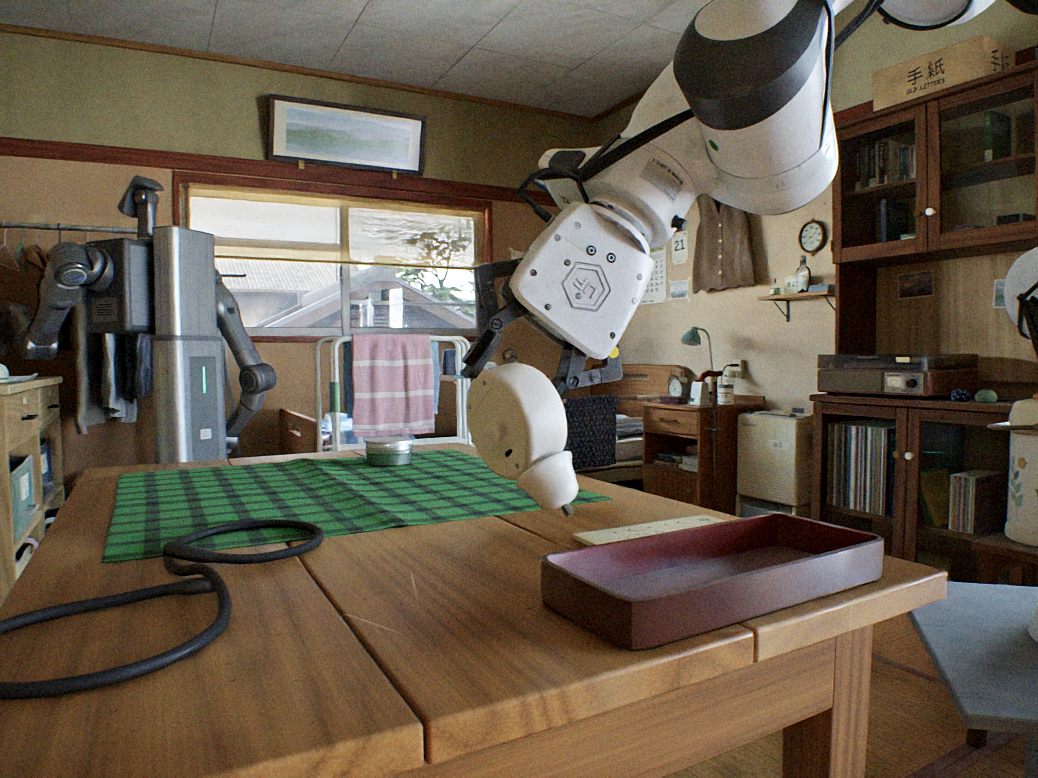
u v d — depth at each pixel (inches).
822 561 16.85
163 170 131.05
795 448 110.69
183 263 84.90
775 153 19.30
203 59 133.21
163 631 15.31
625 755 15.31
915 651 75.16
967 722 19.36
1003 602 28.09
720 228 136.06
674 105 21.85
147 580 18.92
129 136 127.85
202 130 134.03
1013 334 89.90
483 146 163.40
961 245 86.13
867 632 19.47
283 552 20.97
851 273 104.88
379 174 150.84
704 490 122.65
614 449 136.77
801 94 17.92
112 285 82.60
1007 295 26.52
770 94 17.50
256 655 14.12
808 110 18.43
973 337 94.72
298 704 12.08
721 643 14.75
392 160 151.36
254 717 11.61
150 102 129.25
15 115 118.62
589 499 29.39
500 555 21.43
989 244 83.71
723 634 15.05
